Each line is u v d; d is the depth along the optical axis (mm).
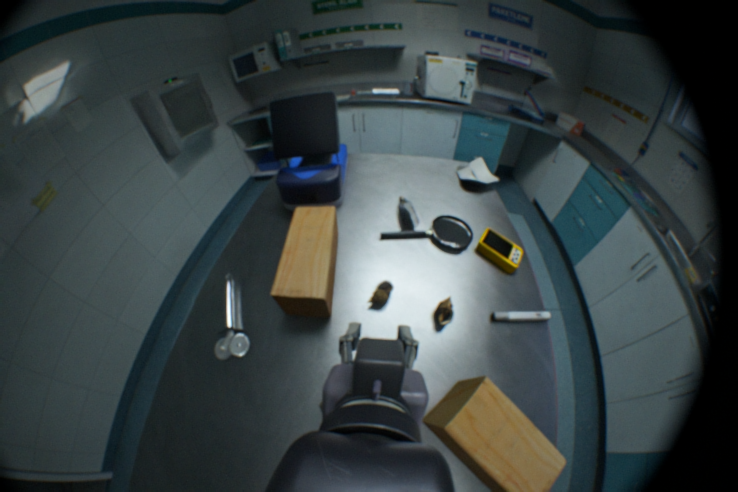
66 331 588
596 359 540
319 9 1107
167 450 208
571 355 675
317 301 295
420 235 421
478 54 937
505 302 298
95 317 810
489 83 1244
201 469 193
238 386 293
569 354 687
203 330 369
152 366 1155
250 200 2273
